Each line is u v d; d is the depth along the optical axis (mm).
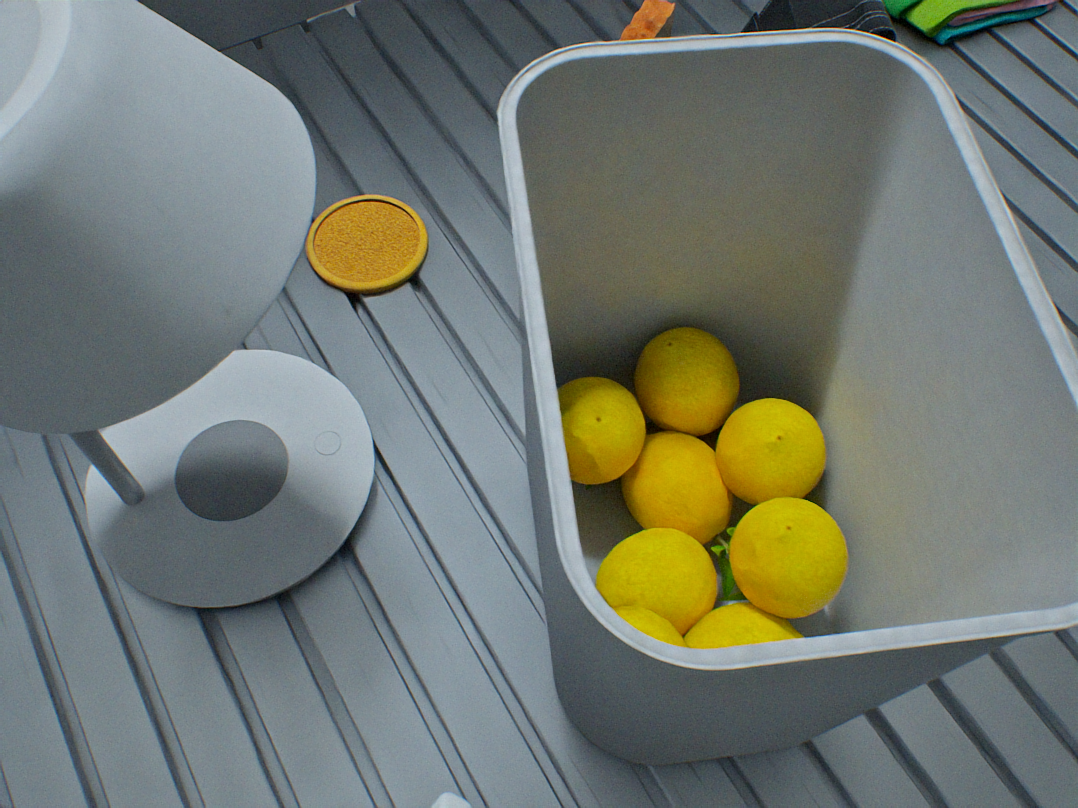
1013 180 834
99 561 652
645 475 606
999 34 930
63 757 578
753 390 686
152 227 371
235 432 672
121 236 365
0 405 409
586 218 545
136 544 630
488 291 774
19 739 583
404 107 857
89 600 627
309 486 652
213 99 396
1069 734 602
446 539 654
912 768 598
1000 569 427
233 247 396
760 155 523
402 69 883
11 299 362
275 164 416
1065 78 900
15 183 338
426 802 571
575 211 538
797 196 548
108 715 591
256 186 404
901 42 919
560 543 332
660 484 599
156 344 390
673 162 519
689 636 569
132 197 363
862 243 535
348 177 828
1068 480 376
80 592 629
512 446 691
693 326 642
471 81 877
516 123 444
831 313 583
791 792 579
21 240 349
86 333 377
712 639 553
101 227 359
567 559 330
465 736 590
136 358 390
